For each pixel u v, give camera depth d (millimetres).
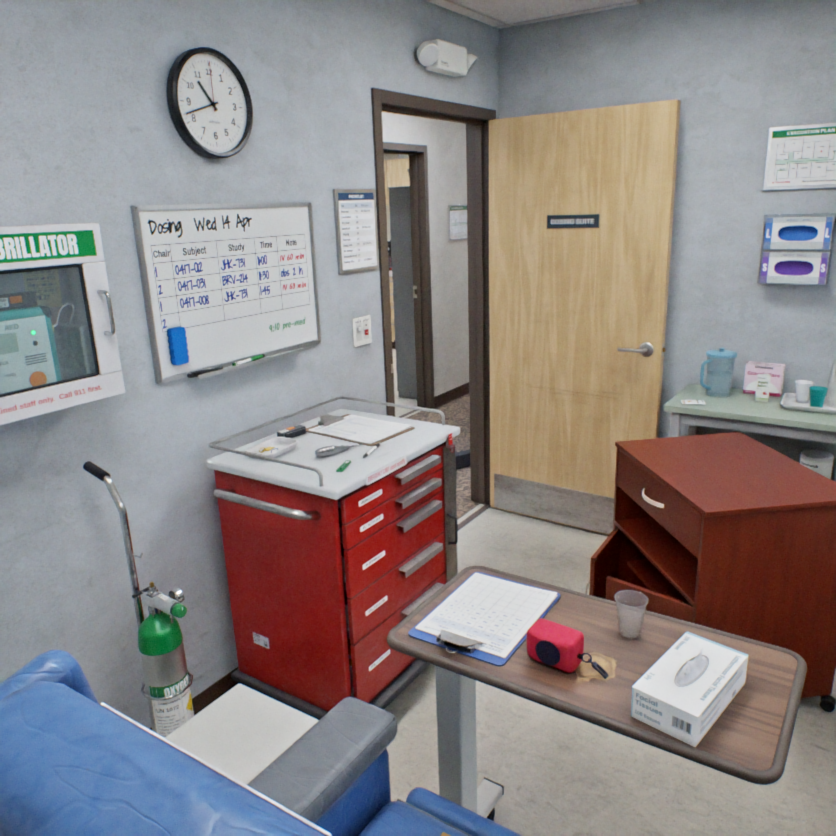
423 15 2941
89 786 590
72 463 1914
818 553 2200
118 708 2142
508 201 3489
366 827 1385
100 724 654
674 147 2992
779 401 3034
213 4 2091
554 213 3369
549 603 1640
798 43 2815
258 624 2294
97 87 1834
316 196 2557
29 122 1707
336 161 2620
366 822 1413
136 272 1998
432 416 5826
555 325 3511
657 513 2414
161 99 1991
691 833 1931
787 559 2190
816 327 3035
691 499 2181
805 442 3175
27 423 1799
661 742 1216
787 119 2900
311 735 1393
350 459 2156
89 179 1849
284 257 2453
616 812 2005
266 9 2257
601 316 3363
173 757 614
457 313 6162
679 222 3227
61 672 755
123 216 1942
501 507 3979
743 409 2938
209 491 2325
